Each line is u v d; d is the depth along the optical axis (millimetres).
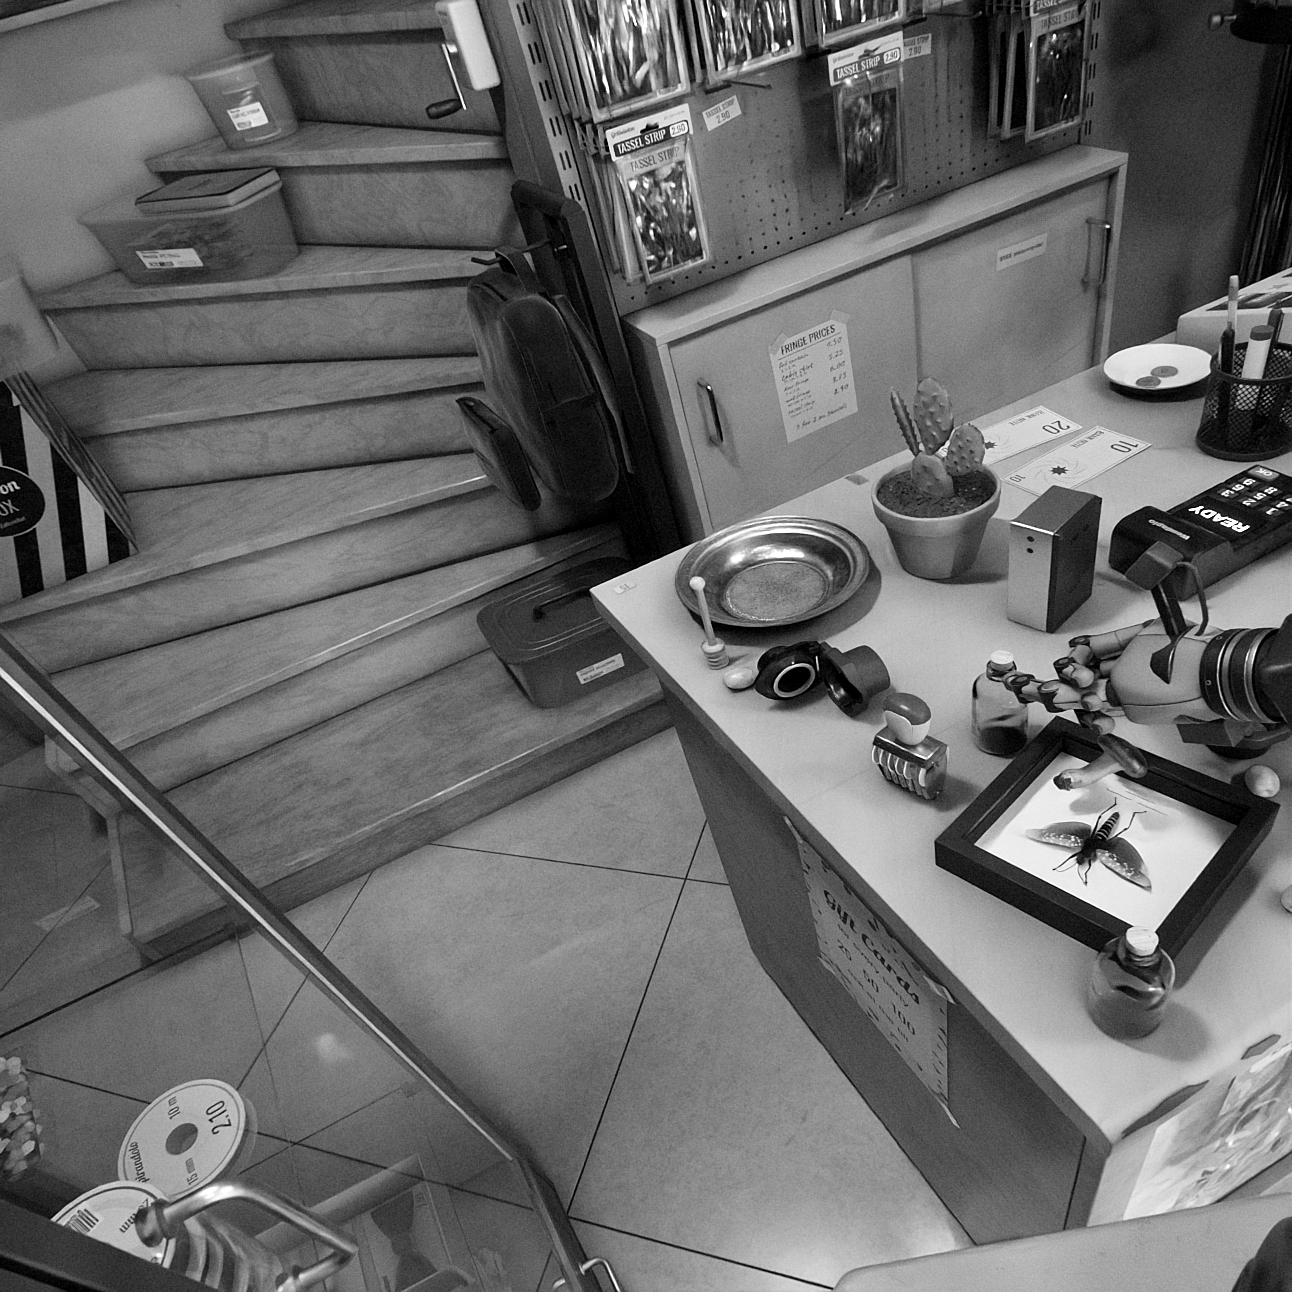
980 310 1853
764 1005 1576
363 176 1891
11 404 1768
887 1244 1295
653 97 1354
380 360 2053
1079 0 1538
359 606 2070
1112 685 610
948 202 1753
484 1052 1610
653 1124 1470
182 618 2086
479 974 1722
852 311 1709
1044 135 1661
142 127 2141
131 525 2119
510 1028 1633
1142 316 2312
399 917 1848
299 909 1909
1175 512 889
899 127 1541
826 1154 1392
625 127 1358
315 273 1946
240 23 2042
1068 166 1770
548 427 1553
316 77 2001
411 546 2085
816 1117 1432
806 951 1195
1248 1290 331
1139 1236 512
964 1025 788
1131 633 637
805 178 1650
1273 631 566
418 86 1780
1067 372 2053
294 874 1860
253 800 1959
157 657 2075
